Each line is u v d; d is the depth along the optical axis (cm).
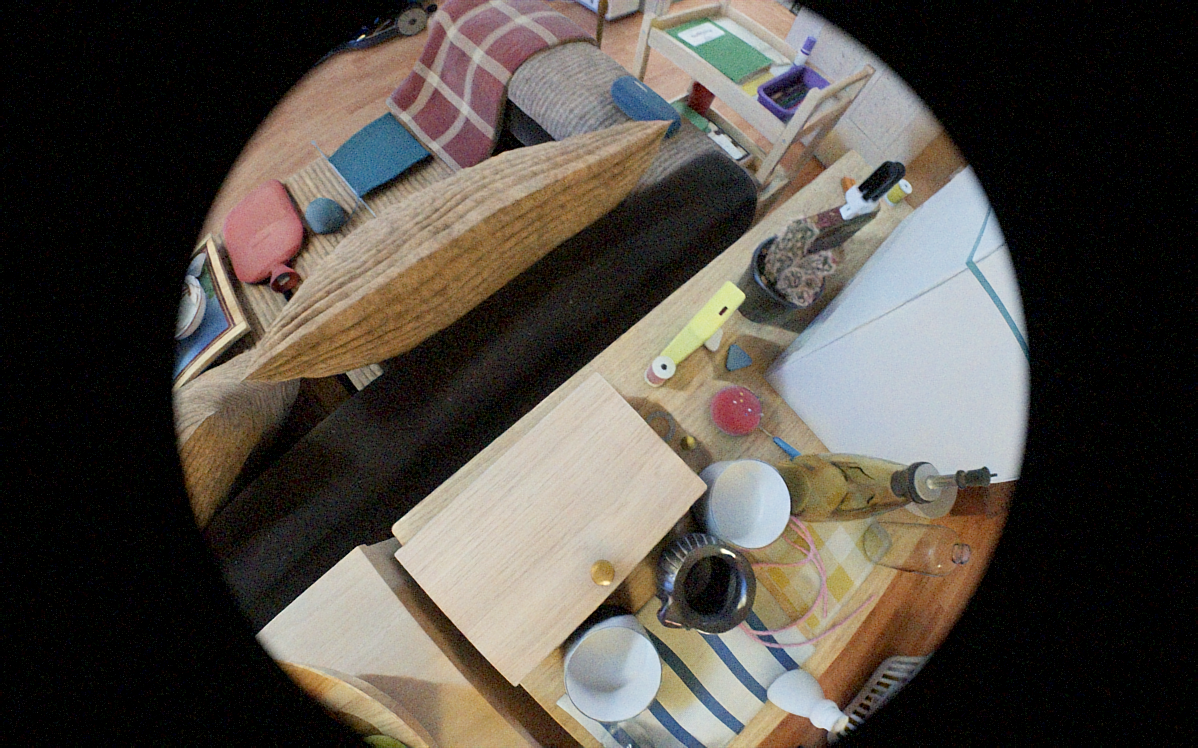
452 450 47.5
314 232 78.2
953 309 24.5
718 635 41.1
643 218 55.5
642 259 54.0
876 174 39.6
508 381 47.8
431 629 35.7
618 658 38.5
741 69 70.9
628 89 64.6
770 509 42.8
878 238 59.4
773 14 201.1
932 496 26.2
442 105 85.7
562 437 37.7
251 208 74.5
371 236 41.4
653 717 38.0
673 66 169.2
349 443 42.4
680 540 37.8
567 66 70.7
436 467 47.3
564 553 35.0
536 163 44.3
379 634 33.7
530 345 48.5
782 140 66.8
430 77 81.9
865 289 41.7
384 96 145.1
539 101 71.2
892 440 37.9
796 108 65.6
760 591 42.8
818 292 43.6
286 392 59.8
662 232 55.3
